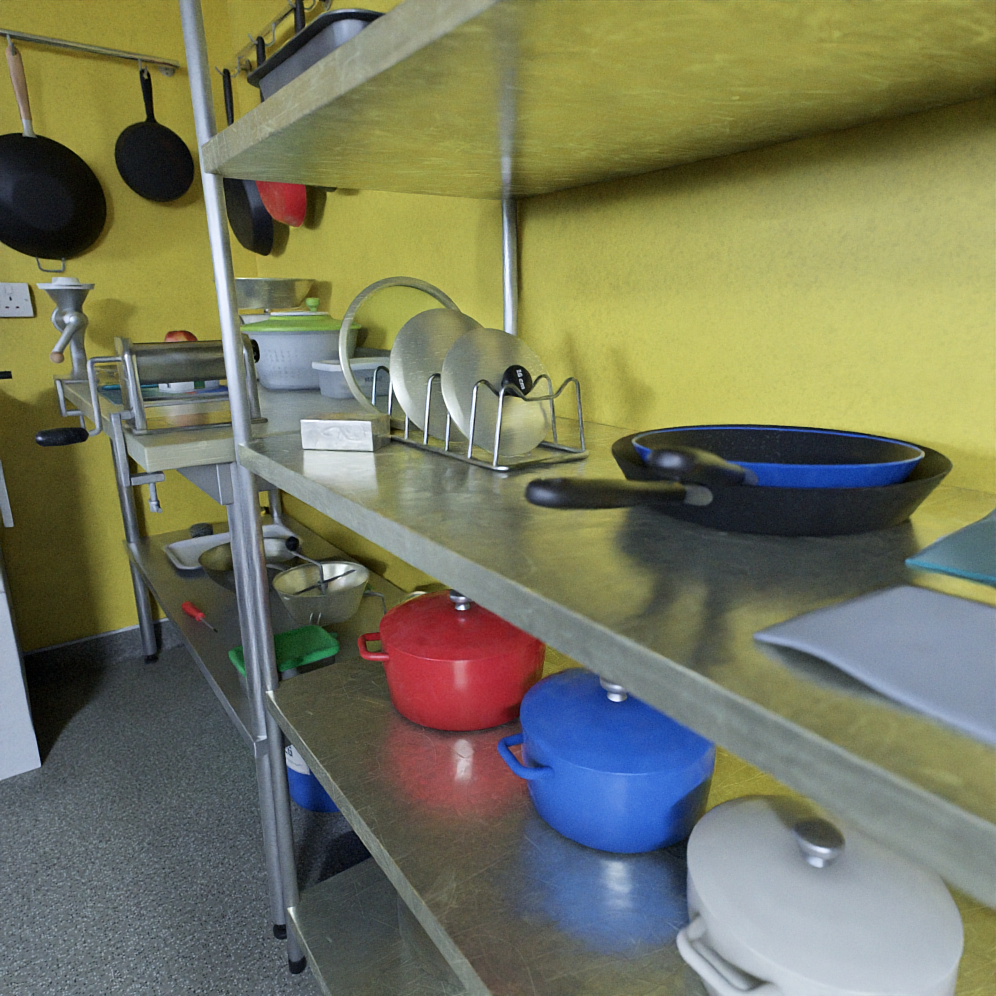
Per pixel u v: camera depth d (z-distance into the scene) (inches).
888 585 18.19
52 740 73.88
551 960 25.04
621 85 21.84
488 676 36.94
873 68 21.06
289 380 61.26
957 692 13.12
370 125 26.08
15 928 52.04
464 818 31.78
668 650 15.00
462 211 51.53
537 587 18.40
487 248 49.78
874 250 28.77
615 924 26.39
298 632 53.85
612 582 18.64
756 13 16.69
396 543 24.30
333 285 71.99
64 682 85.11
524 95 22.64
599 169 35.63
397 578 70.92
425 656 36.81
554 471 30.89
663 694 14.84
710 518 22.34
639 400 40.34
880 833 11.40
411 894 28.30
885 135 27.82
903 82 22.58
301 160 32.21
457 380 32.69
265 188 71.20
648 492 18.91
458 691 36.89
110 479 85.26
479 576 20.15
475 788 33.69
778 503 20.85
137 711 78.60
